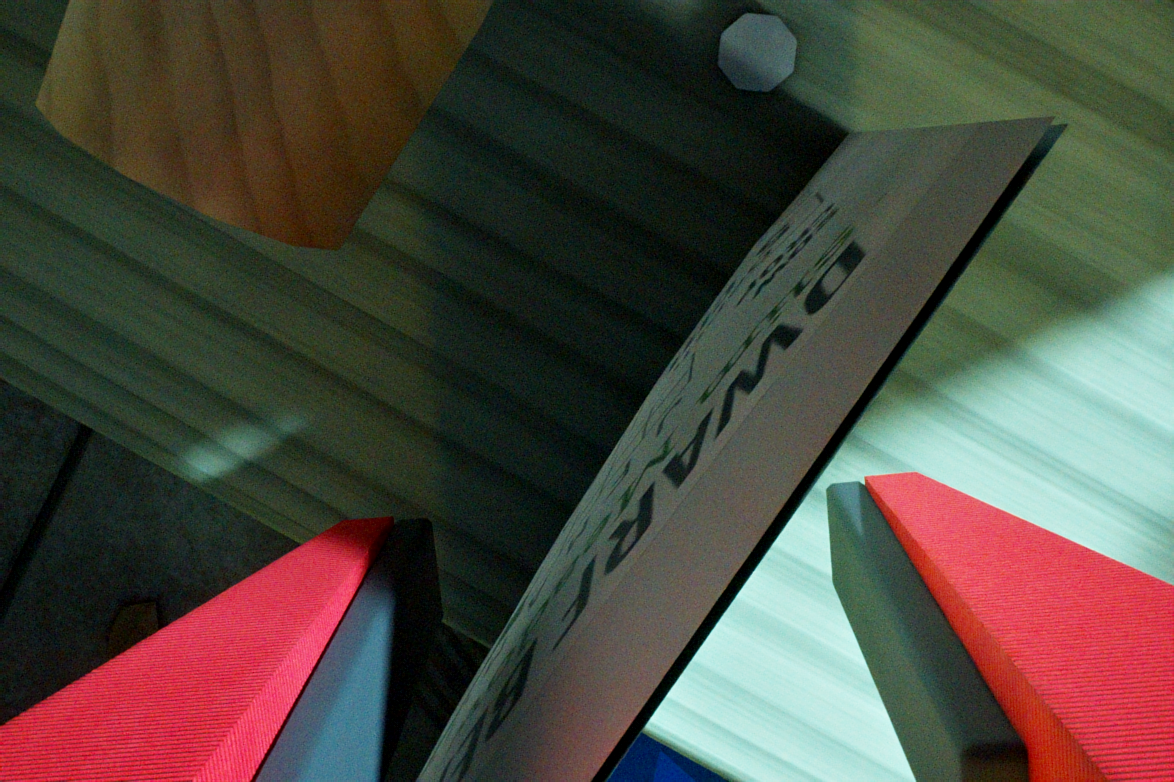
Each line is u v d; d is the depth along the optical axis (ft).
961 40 0.478
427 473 0.523
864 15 0.480
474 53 0.497
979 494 0.501
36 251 0.527
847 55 0.483
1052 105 0.478
